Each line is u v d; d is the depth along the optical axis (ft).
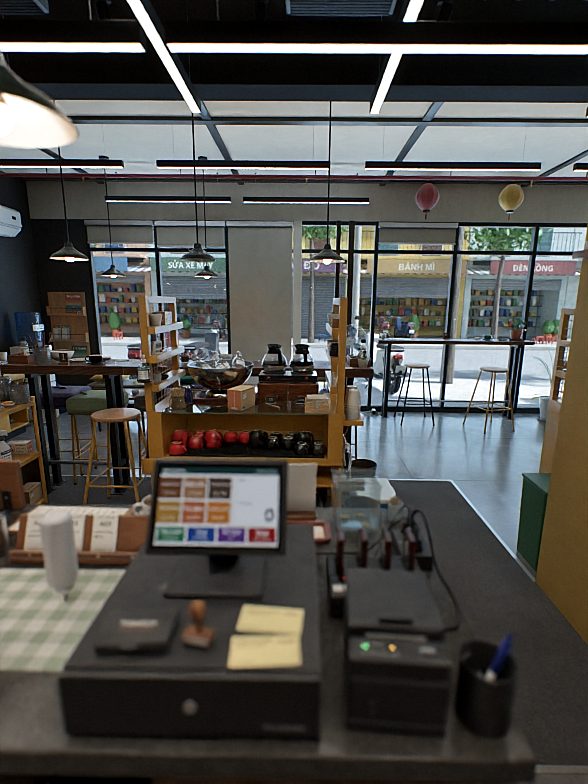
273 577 2.593
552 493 7.407
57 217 18.381
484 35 4.003
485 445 15.467
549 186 17.913
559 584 7.178
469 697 2.014
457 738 2.009
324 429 9.333
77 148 14.077
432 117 11.281
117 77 8.205
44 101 2.213
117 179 17.362
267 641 2.102
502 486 12.019
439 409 20.045
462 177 15.556
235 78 8.188
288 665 1.968
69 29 4.027
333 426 7.993
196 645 2.074
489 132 12.440
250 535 2.494
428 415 19.506
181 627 2.190
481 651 2.175
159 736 2.005
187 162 12.106
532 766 1.919
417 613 2.165
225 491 2.561
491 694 1.947
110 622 2.144
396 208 18.162
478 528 9.767
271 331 19.231
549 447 9.494
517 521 10.097
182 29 4.018
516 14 7.349
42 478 9.826
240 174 15.651
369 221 18.290
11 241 17.232
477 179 15.589
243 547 2.481
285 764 1.931
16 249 17.538
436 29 3.996
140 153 14.501
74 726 1.970
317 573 3.218
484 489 11.814
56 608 2.825
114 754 1.930
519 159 14.748
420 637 2.055
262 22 3.999
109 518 3.395
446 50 4.122
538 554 8.112
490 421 18.471
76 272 18.868
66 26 4.022
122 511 4.096
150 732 1.973
